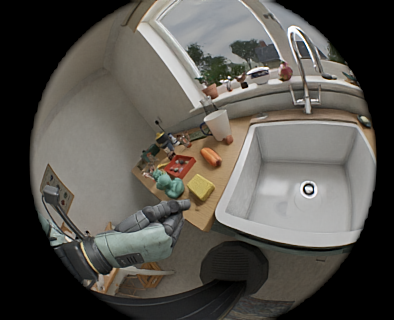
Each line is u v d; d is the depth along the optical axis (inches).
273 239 5.15
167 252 4.52
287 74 9.74
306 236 3.56
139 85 29.07
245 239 13.83
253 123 17.36
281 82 11.47
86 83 17.75
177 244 40.23
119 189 39.14
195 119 30.07
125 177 41.79
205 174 14.68
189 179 15.73
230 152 15.24
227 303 4.67
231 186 11.02
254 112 19.27
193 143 24.65
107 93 29.58
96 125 29.03
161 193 16.87
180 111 31.92
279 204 13.20
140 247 3.42
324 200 7.89
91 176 28.46
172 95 27.67
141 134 47.27
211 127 17.35
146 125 48.83
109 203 34.37
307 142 11.84
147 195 50.48
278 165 18.11
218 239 34.72
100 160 32.18
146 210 4.97
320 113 8.56
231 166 13.16
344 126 4.46
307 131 10.72
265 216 13.30
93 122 27.54
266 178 17.94
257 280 11.52
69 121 16.62
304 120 10.63
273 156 18.84
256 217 14.05
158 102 32.93
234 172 12.20
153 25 10.14
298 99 11.39
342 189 5.61
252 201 16.43
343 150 6.26
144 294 15.87
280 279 10.64
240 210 12.58
